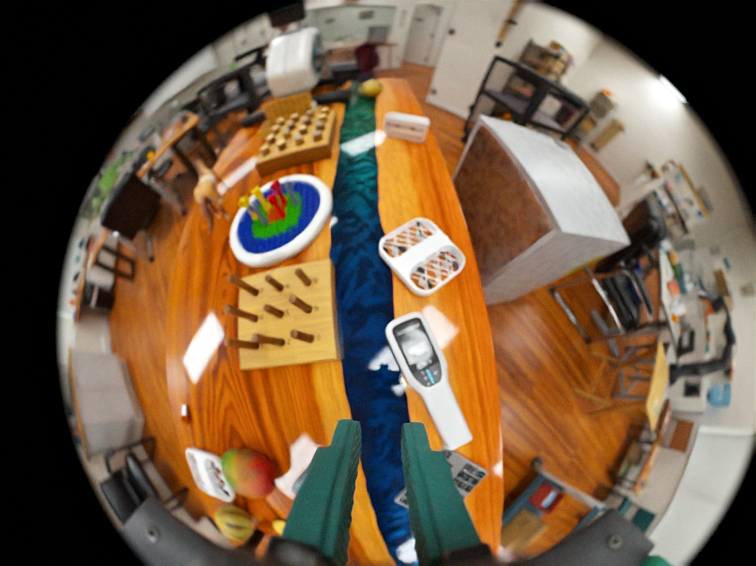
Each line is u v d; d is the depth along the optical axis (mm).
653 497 652
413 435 84
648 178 1207
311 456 300
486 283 701
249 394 295
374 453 319
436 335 359
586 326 1349
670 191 675
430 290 336
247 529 196
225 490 229
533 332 1247
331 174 369
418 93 1543
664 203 883
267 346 281
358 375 332
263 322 284
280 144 283
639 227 530
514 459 1128
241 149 340
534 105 595
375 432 324
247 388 295
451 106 1434
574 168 405
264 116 331
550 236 368
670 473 640
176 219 895
